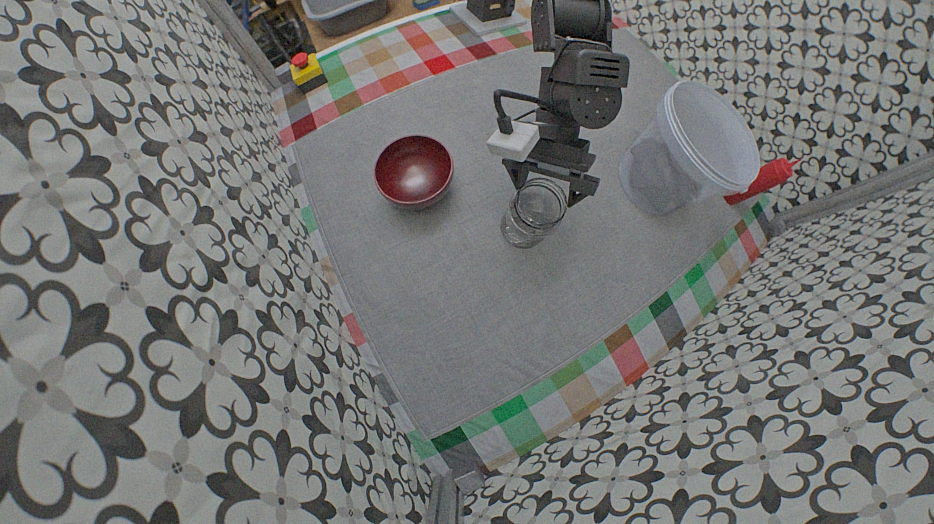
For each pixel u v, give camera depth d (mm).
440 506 290
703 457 182
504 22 570
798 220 407
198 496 77
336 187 475
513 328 427
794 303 257
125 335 87
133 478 50
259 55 430
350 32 784
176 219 164
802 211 389
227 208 246
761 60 347
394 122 508
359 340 418
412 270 444
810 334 192
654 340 424
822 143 301
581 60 183
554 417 395
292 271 340
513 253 454
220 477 98
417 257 449
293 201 448
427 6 806
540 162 310
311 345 295
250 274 245
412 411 394
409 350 416
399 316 428
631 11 576
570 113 222
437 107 517
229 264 217
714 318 405
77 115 70
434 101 520
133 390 77
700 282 448
